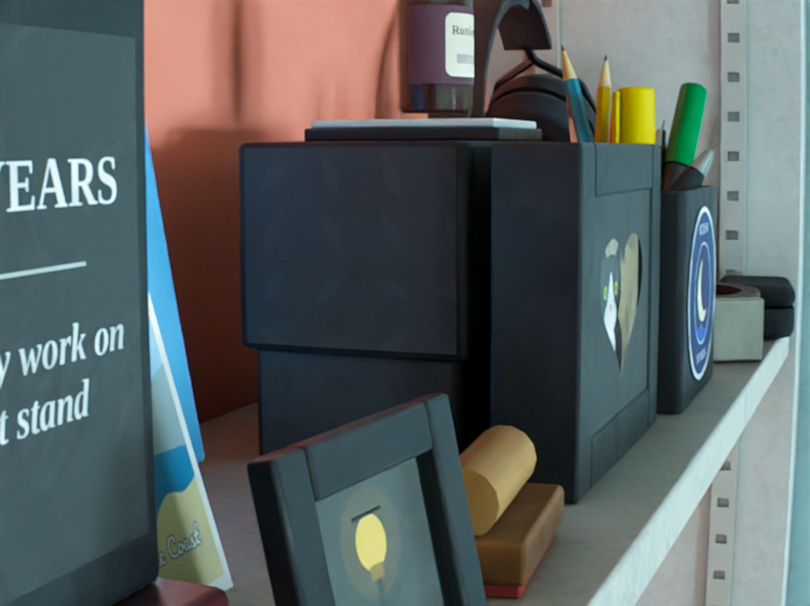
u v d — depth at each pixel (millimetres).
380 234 430
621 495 420
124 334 210
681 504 436
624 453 474
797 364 816
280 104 593
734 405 565
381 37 699
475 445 352
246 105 563
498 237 408
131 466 213
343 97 657
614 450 456
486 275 438
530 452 367
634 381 489
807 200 822
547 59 851
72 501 197
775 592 836
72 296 196
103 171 202
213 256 543
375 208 429
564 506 408
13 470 183
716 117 816
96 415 203
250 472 227
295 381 452
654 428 519
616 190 441
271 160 441
